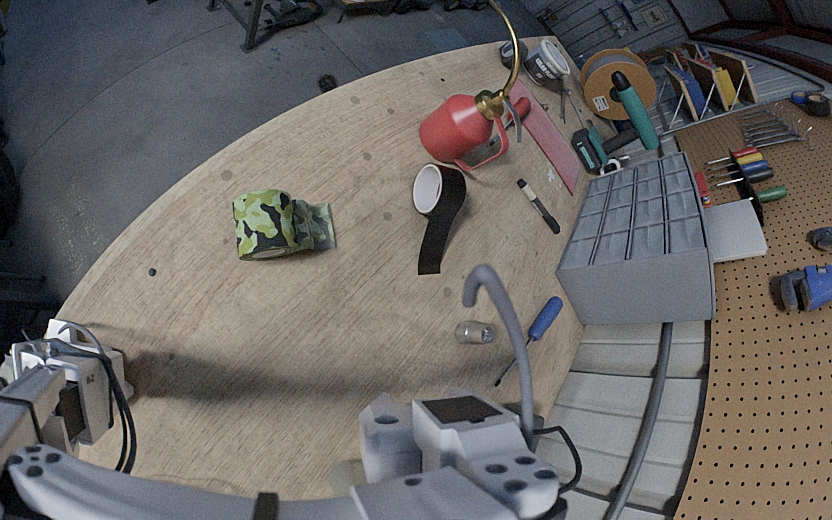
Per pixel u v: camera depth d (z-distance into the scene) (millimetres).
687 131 742
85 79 468
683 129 774
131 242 173
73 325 114
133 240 174
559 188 577
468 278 73
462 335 350
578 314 545
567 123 688
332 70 1270
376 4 1334
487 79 493
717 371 258
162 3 652
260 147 253
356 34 1378
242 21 852
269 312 246
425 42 1702
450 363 354
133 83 664
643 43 2604
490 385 388
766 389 164
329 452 254
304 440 243
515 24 2754
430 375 335
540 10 3191
